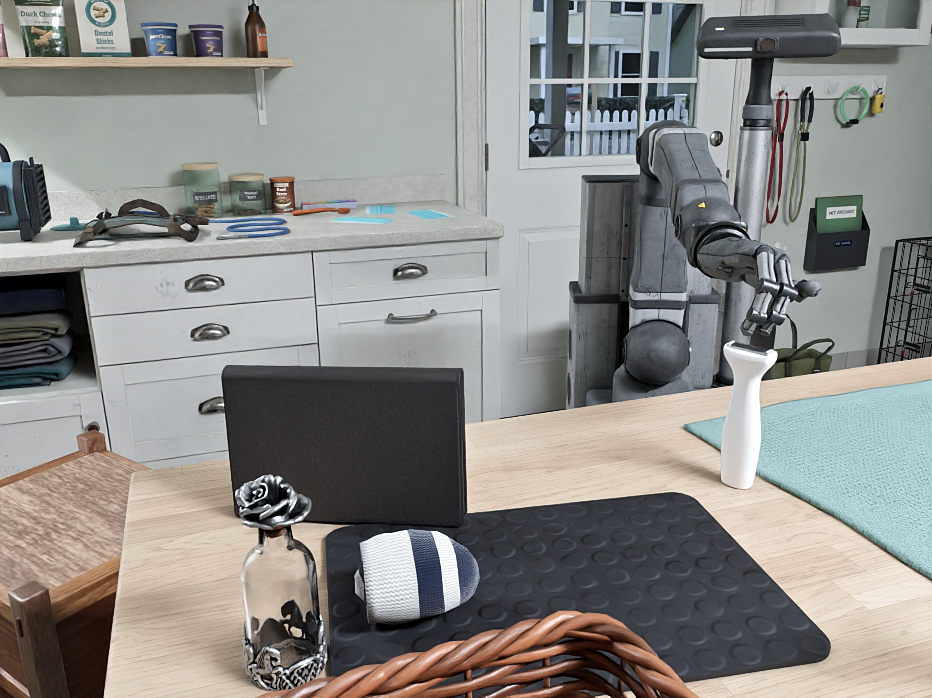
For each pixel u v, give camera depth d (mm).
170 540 719
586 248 1466
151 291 2117
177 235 2212
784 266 807
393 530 723
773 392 1051
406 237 2275
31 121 2417
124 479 1759
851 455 862
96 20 2280
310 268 2236
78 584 1386
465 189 2897
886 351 3610
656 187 1312
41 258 1988
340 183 2746
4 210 2105
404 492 722
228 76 2557
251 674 542
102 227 2113
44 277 2174
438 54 2749
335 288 2282
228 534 728
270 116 2631
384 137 2770
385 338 2375
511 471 842
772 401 1021
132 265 2084
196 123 2565
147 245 2092
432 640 579
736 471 794
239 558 691
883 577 655
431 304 2383
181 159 2581
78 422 2159
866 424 940
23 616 1292
